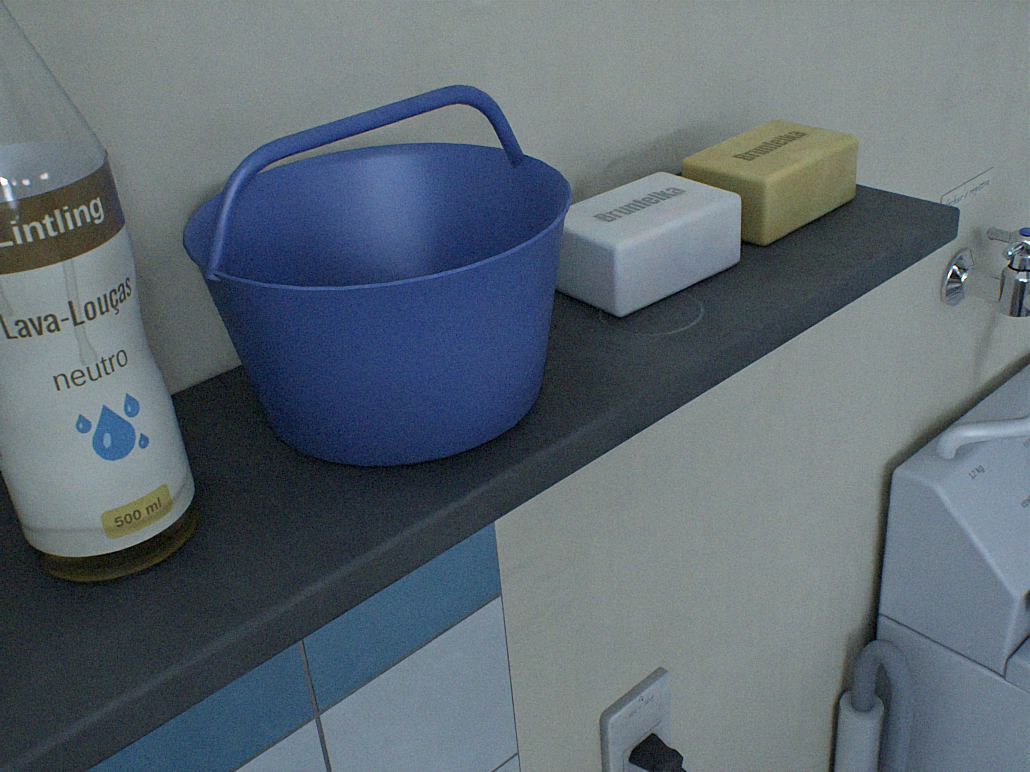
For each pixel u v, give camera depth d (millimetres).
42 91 460
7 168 401
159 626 398
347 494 459
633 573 867
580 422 491
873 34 854
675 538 892
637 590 879
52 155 402
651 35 691
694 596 940
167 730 607
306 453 480
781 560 1024
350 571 420
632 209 589
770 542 999
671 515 877
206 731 626
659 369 525
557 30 638
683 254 582
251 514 452
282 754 671
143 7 477
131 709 372
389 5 558
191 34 495
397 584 691
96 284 373
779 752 1155
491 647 774
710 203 587
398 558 435
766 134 673
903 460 1132
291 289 414
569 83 657
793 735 1165
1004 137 1056
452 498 451
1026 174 1114
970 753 1151
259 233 524
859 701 1174
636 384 515
